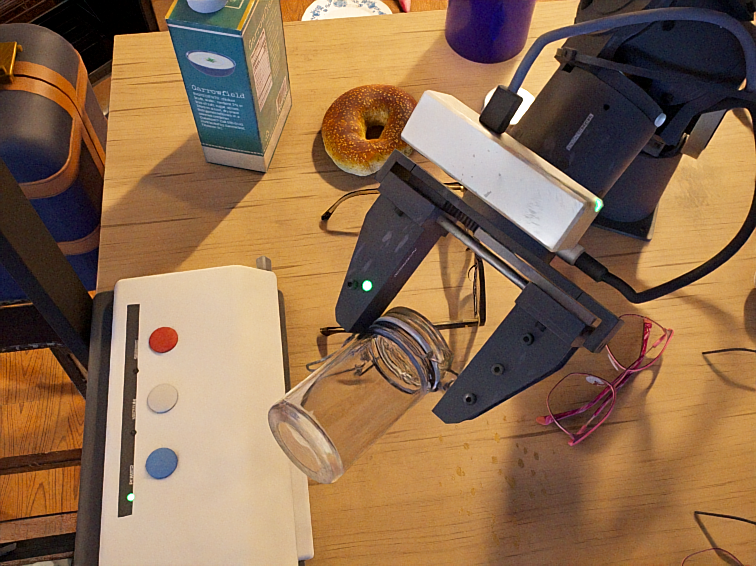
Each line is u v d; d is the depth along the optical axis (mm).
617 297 631
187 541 459
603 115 340
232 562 452
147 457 487
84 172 796
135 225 661
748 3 337
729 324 619
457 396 371
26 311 935
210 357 524
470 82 763
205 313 542
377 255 397
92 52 2013
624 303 628
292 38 792
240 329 536
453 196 381
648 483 548
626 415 575
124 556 455
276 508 479
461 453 557
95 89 1766
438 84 760
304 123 729
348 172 694
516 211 304
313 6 2145
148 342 531
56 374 1552
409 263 401
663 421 573
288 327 610
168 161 700
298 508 487
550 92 354
